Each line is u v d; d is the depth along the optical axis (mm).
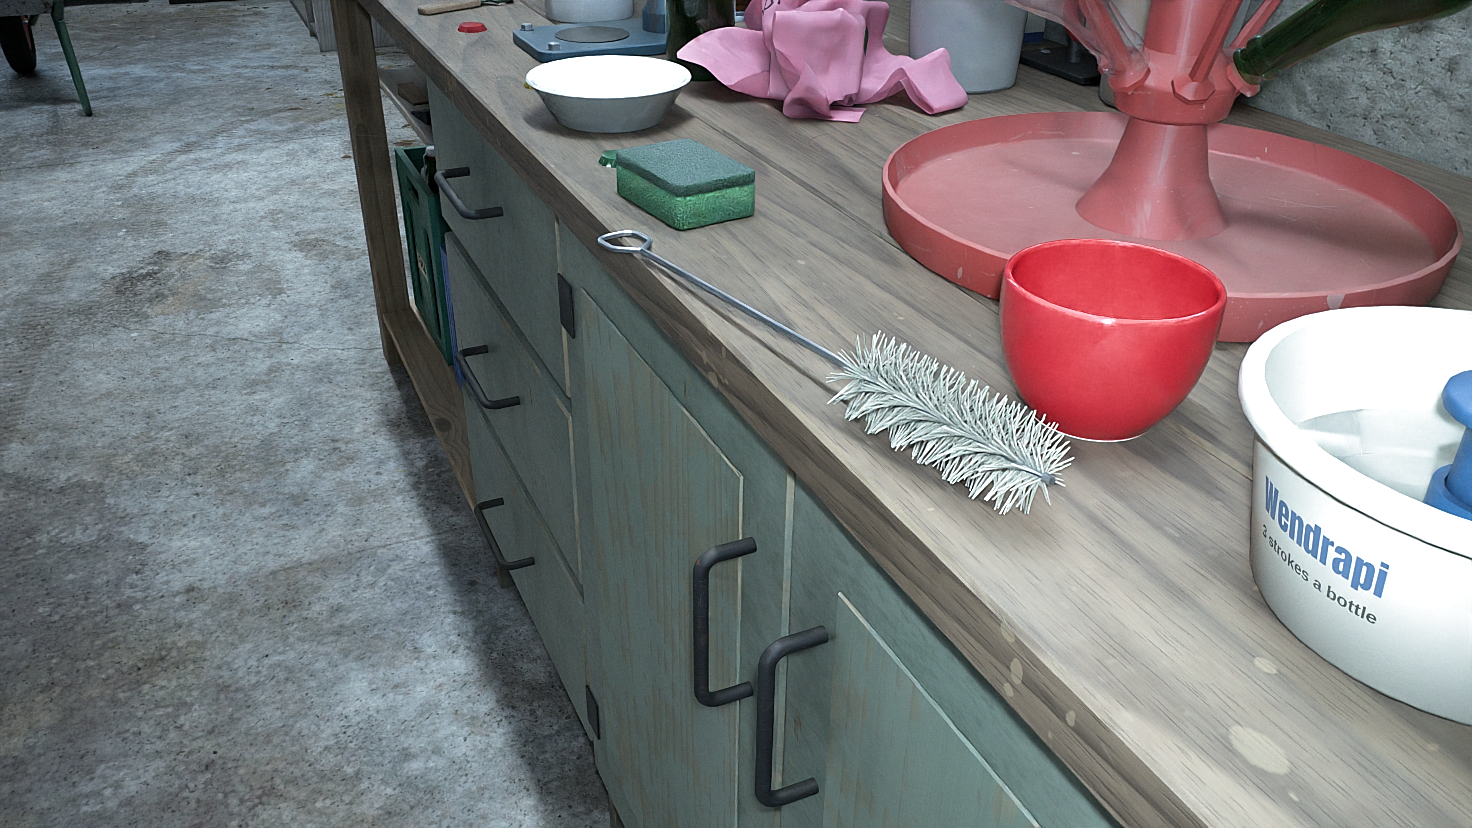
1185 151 765
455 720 1581
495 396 1440
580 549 1200
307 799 1461
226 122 3996
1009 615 454
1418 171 935
